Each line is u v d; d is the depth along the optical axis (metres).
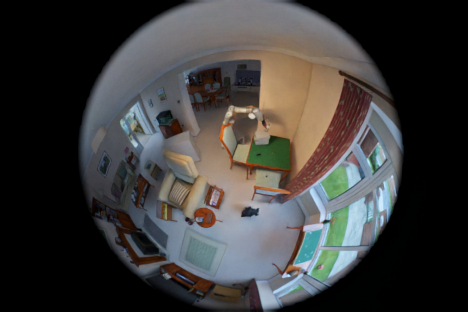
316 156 0.893
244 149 2.052
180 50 0.446
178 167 1.341
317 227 0.815
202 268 0.728
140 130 3.632
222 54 1.078
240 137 2.261
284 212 1.678
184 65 1.248
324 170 0.701
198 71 4.758
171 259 0.650
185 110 2.363
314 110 1.134
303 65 0.880
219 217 1.689
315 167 0.876
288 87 1.371
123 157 1.719
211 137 3.049
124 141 1.717
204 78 4.862
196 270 0.627
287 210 1.695
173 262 0.590
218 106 4.344
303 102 1.485
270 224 1.552
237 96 5.048
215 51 1.008
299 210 1.645
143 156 2.702
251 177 2.227
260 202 1.869
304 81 1.139
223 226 1.567
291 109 1.707
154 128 3.486
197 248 1.148
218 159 2.548
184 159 1.282
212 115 3.856
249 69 4.262
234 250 1.205
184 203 1.427
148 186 1.812
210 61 1.218
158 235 1.079
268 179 1.643
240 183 2.149
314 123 1.162
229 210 1.787
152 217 1.391
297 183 1.254
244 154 1.978
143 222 1.147
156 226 1.250
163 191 1.386
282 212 1.684
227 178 2.230
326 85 0.635
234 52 1.027
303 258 0.464
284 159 1.650
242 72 4.360
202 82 5.123
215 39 0.442
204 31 0.191
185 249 1.053
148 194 1.805
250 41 0.613
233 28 0.218
